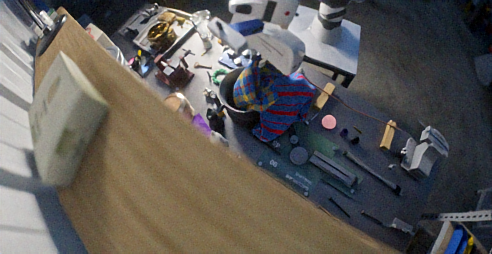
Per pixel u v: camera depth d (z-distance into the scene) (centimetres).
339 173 53.7
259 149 61.9
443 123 140.4
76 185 14.6
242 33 32.5
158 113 16.3
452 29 190.3
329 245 11.4
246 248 12.0
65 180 13.7
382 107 155.7
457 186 112.9
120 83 18.1
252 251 11.9
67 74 14.5
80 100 13.2
